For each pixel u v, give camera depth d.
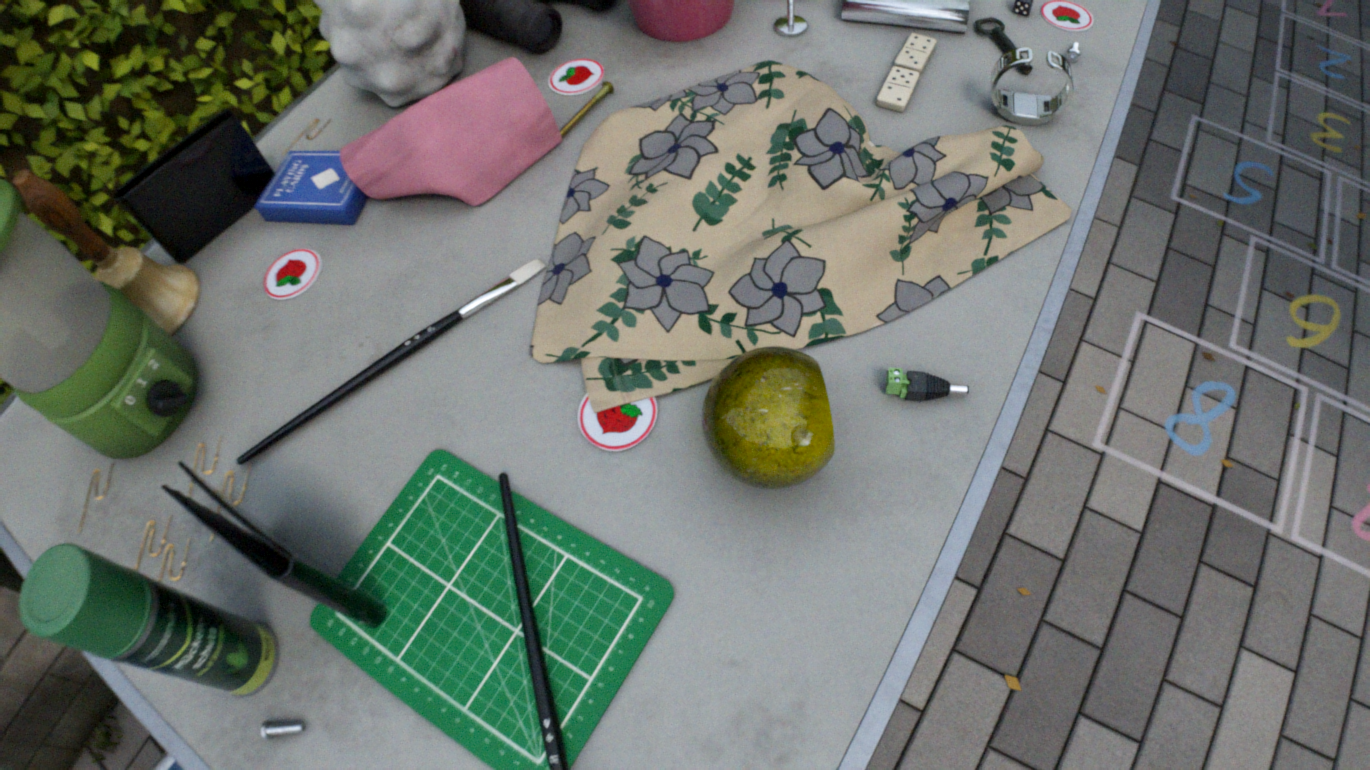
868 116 0.579
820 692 0.369
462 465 0.449
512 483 0.444
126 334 0.432
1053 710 0.962
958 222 0.512
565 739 0.364
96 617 0.274
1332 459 1.095
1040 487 1.130
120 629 0.287
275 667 0.394
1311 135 1.473
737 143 0.543
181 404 0.467
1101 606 1.027
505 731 0.368
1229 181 1.418
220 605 0.416
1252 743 0.899
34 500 0.465
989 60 0.606
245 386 0.499
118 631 0.286
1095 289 1.308
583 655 0.386
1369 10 1.723
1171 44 1.658
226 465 0.467
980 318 0.475
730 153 0.536
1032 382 0.447
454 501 0.437
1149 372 1.213
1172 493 1.101
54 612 0.264
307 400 0.487
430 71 0.599
